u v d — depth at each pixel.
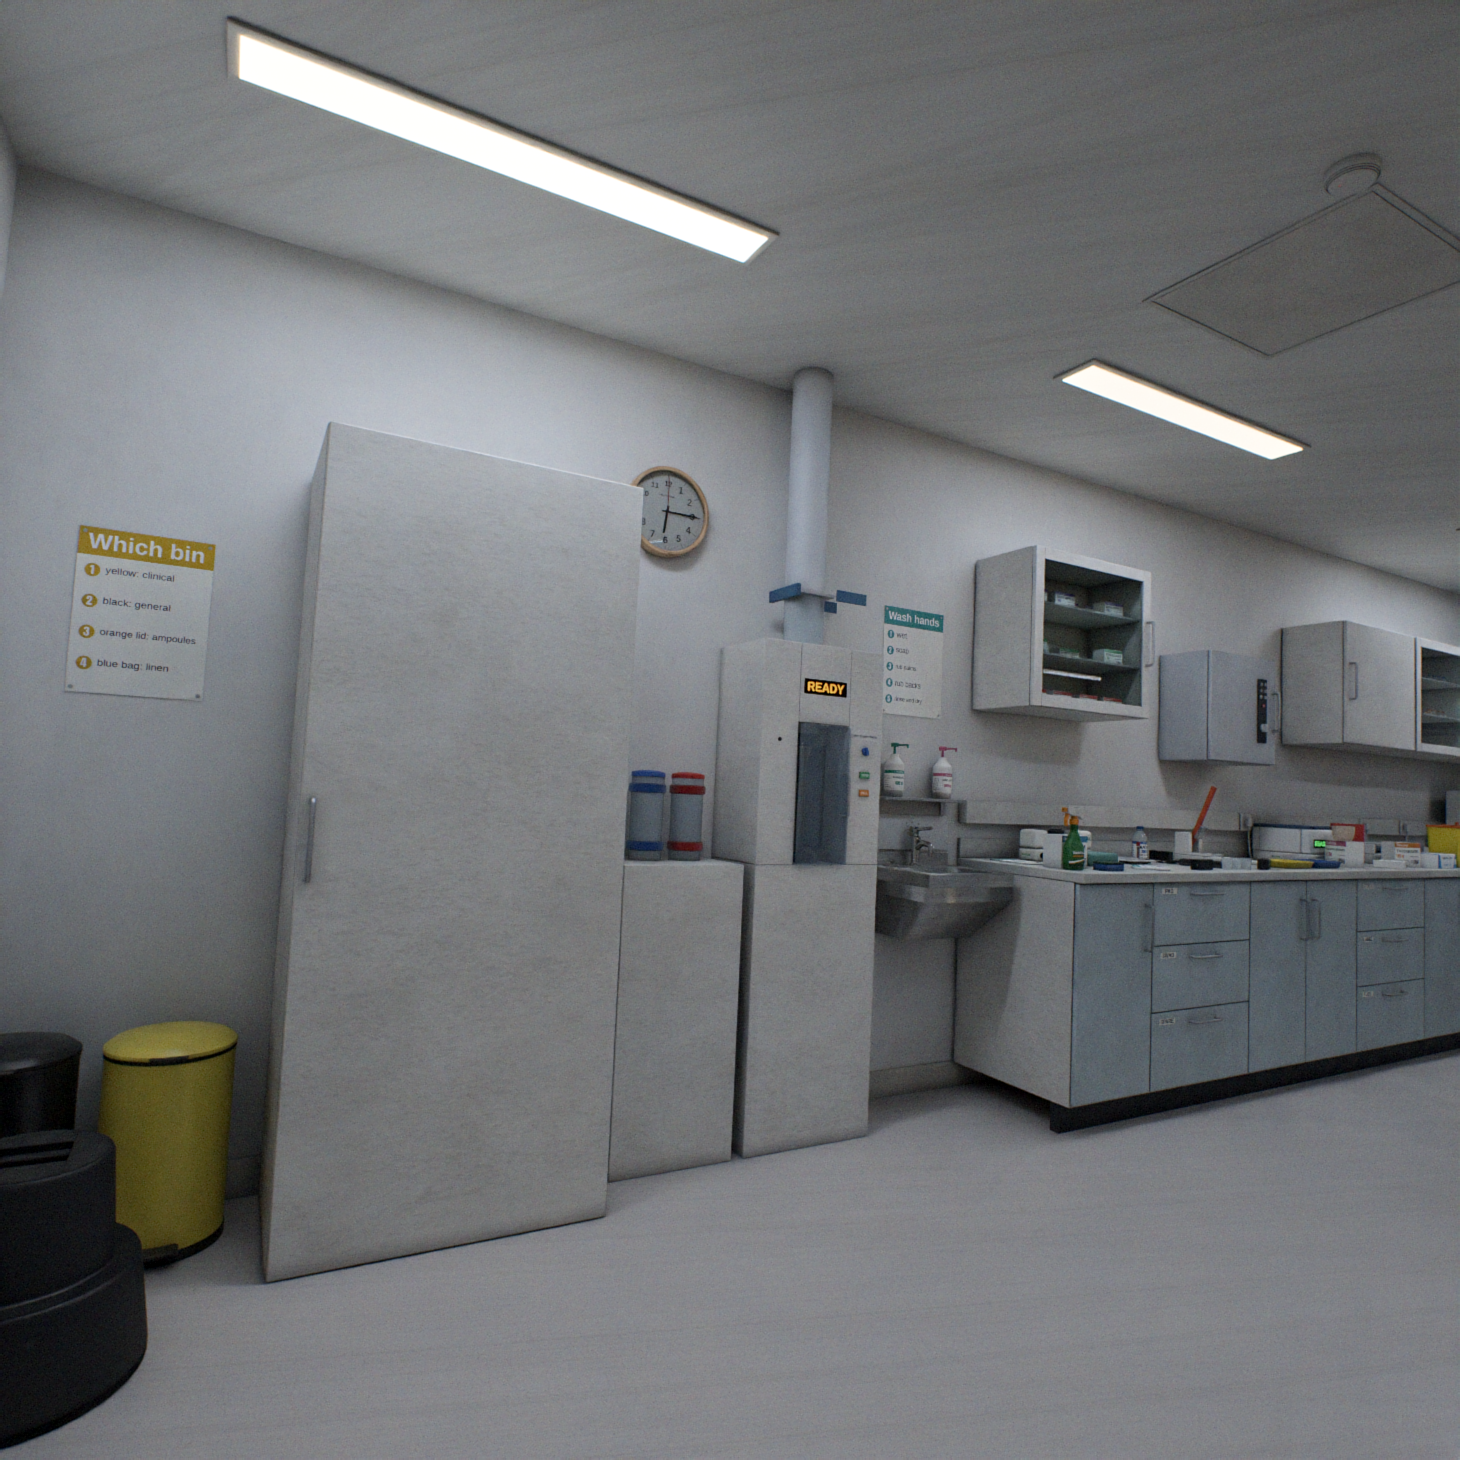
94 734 2.259
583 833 2.361
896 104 1.910
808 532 3.077
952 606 3.666
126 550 2.302
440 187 2.249
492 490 2.276
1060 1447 1.583
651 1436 1.567
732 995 2.774
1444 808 5.600
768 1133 2.817
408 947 2.141
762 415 3.255
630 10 1.706
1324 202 2.148
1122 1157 2.916
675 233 2.370
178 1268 2.017
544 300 2.762
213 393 2.412
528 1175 2.260
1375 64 1.743
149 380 2.341
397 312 2.650
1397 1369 1.845
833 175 2.141
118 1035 2.126
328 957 2.056
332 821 2.070
